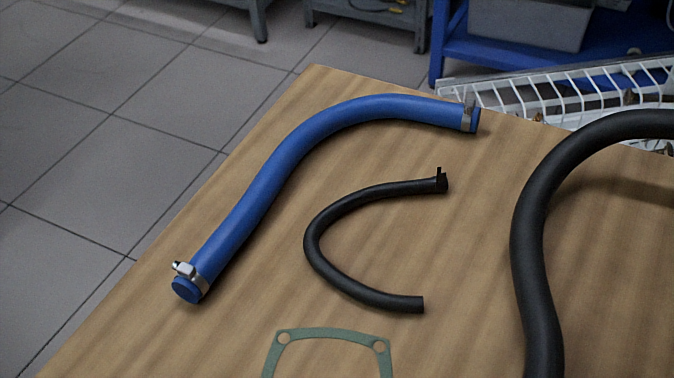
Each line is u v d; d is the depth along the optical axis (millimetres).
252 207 548
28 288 1614
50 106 2137
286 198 586
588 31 1957
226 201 588
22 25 2512
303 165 615
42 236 1734
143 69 2255
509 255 526
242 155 631
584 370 452
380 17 2191
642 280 501
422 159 611
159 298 517
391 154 619
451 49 1937
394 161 611
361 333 483
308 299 508
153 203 1795
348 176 601
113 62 2297
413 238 544
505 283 507
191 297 501
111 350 487
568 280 505
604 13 2020
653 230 535
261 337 486
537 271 475
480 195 574
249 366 470
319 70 722
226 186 602
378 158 616
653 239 528
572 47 1866
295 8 2481
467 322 485
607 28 1962
